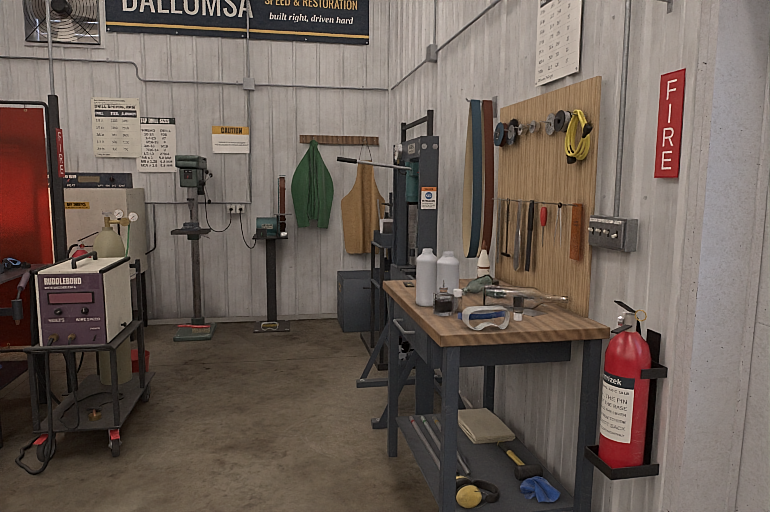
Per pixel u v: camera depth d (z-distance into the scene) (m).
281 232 5.143
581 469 1.929
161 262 5.271
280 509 2.320
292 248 5.488
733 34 1.409
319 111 5.351
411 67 4.699
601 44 1.900
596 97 1.886
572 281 2.064
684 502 1.573
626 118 1.798
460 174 3.474
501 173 2.710
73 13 4.898
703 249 1.475
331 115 5.391
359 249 5.450
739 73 1.427
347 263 5.612
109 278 2.726
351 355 4.424
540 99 2.291
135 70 5.008
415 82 4.522
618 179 1.798
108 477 2.551
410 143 3.183
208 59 5.115
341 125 5.403
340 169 5.463
